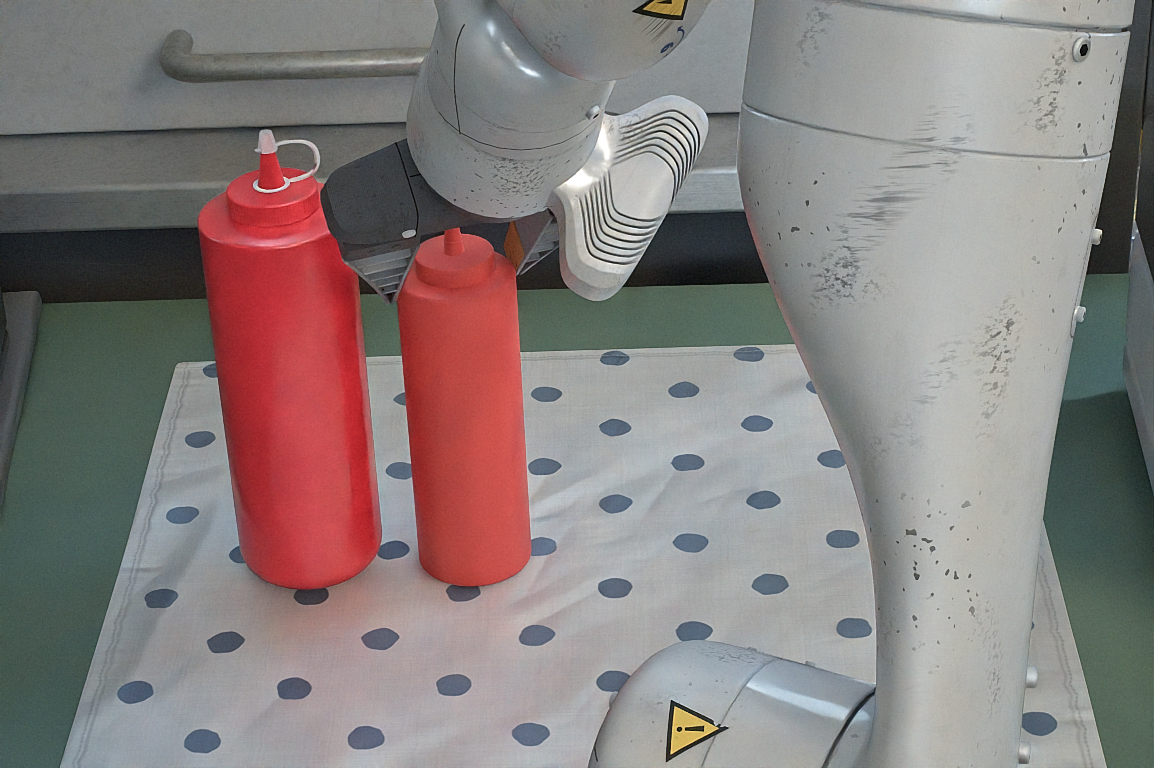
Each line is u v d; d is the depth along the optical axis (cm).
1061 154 57.1
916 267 57.0
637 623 114.7
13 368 133.5
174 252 157.8
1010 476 59.2
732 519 121.9
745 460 126.5
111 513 124.6
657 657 65.4
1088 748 105.5
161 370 137.1
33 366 138.0
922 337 57.3
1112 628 113.0
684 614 115.1
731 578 117.5
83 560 121.0
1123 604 114.6
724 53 144.6
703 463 126.4
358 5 143.4
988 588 59.6
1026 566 61.0
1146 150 122.6
